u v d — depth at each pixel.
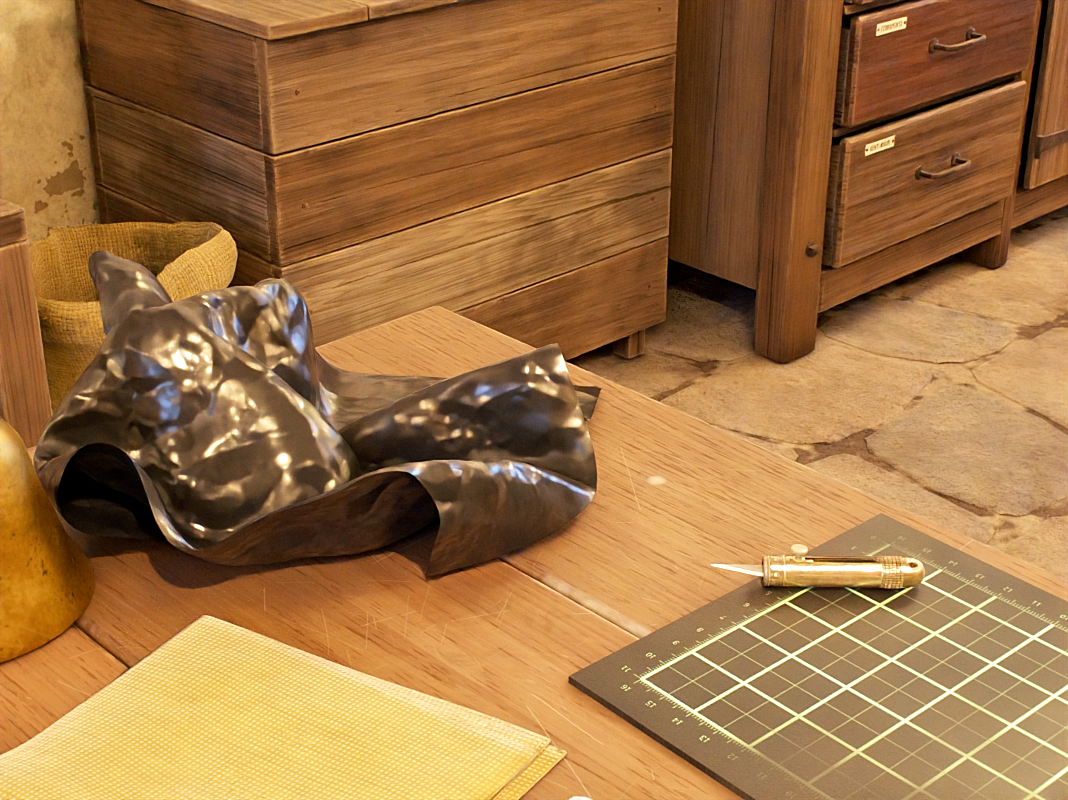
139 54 2.343
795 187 2.712
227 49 2.178
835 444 2.604
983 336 2.968
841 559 0.645
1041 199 3.292
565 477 0.694
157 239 2.264
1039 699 0.582
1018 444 2.597
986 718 0.572
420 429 0.711
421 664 0.604
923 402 2.729
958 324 3.015
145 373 0.674
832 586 0.642
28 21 2.412
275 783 0.535
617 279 2.740
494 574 0.659
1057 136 3.199
